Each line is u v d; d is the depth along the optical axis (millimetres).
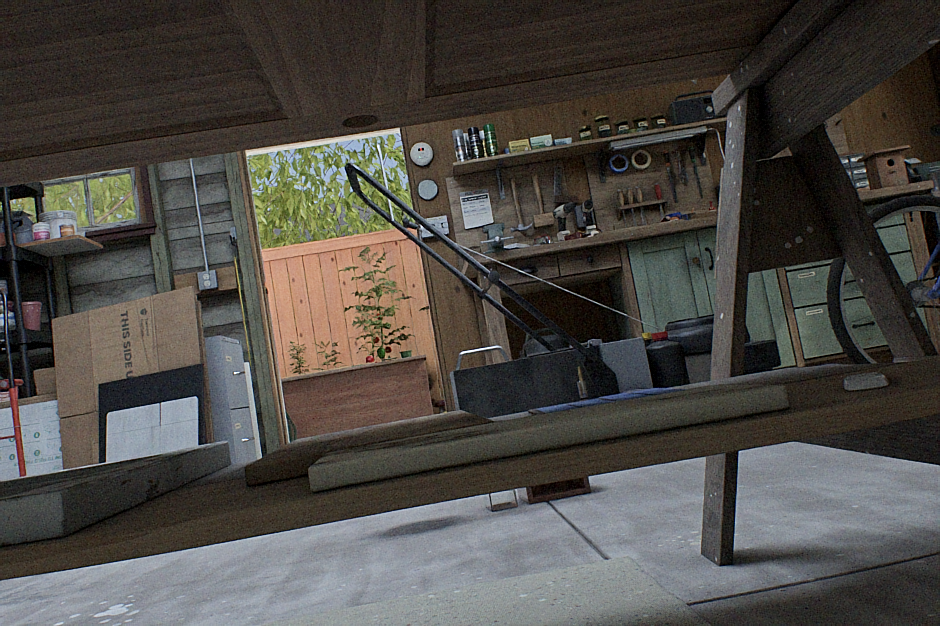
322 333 7830
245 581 1656
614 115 5043
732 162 1292
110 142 1142
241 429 4207
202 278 4797
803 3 1037
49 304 4713
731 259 1251
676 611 1018
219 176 5014
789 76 1162
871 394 609
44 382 4262
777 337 4294
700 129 4818
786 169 1335
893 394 582
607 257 4308
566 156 4955
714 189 5004
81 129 1098
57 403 4222
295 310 7844
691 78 1291
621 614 1042
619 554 1352
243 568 1800
